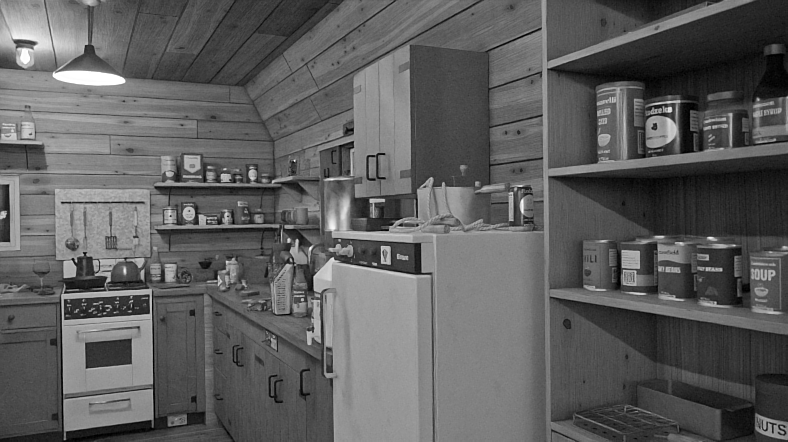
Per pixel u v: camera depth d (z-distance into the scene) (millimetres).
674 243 1329
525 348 1656
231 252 4938
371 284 1752
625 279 1418
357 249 1852
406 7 2662
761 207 1409
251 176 4855
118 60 4127
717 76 1502
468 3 2331
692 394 1565
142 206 4655
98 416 3972
